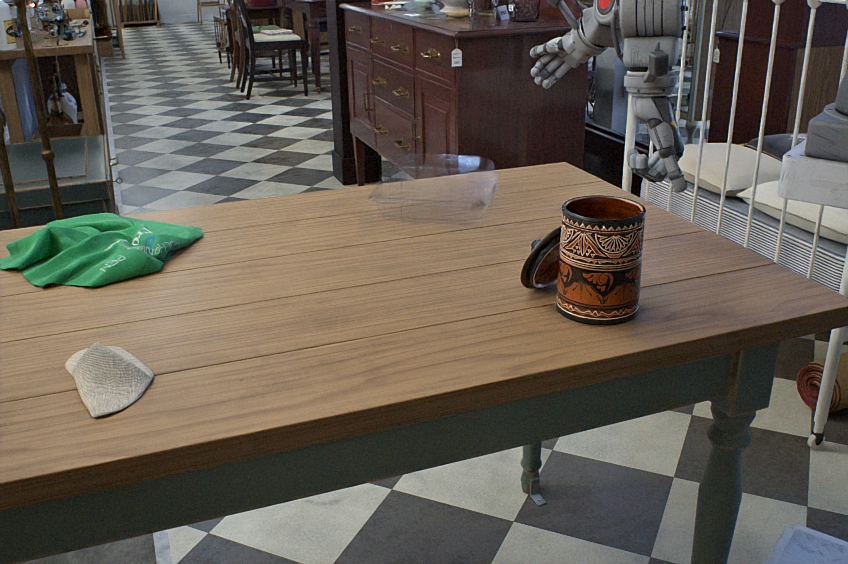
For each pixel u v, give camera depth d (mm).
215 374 945
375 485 1992
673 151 1035
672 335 1019
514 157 2954
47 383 930
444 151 2989
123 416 864
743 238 2271
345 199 1556
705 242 1318
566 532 1824
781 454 2077
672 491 1950
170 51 9625
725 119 3525
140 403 888
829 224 2020
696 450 2102
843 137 827
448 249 1304
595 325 1046
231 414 866
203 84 7403
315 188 4310
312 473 965
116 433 834
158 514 912
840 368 2201
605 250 1007
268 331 1046
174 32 11571
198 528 1852
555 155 3011
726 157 2242
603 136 3711
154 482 896
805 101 3214
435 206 1508
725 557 1300
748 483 1971
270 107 6347
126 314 1098
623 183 2714
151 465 808
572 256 1032
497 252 1289
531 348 993
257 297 1144
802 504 1893
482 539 1808
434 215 1461
